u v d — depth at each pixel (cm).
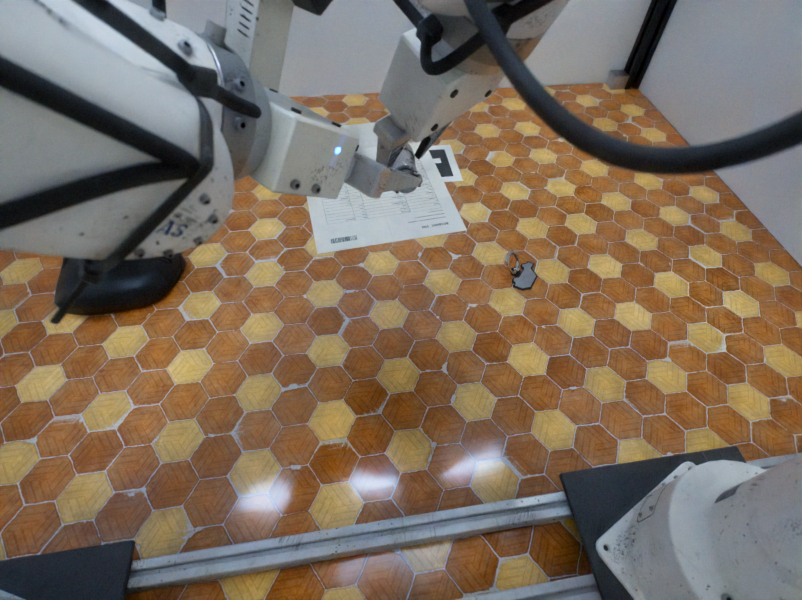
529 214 66.4
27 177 12.5
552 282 58.4
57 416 45.0
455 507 41.2
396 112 31.9
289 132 24.3
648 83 87.9
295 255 59.6
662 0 78.2
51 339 50.4
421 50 24.8
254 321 52.9
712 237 64.8
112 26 13.9
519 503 39.7
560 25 81.7
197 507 40.4
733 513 28.6
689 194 70.7
